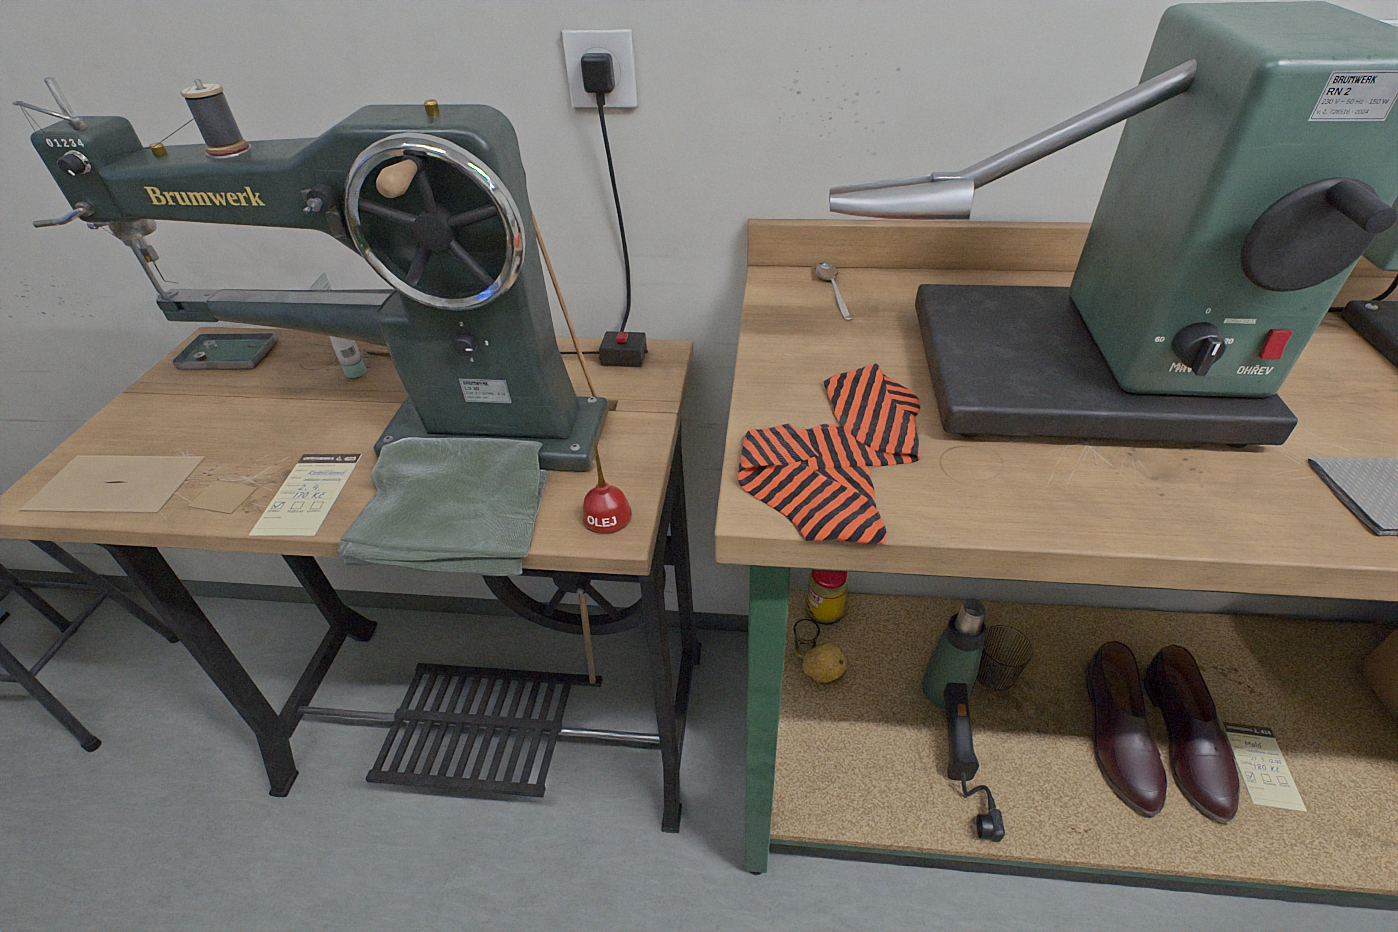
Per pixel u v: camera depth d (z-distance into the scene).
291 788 1.378
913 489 0.664
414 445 0.863
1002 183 0.922
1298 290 0.598
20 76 0.954
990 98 0.859
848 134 0.902
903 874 1.235
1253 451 0.689
